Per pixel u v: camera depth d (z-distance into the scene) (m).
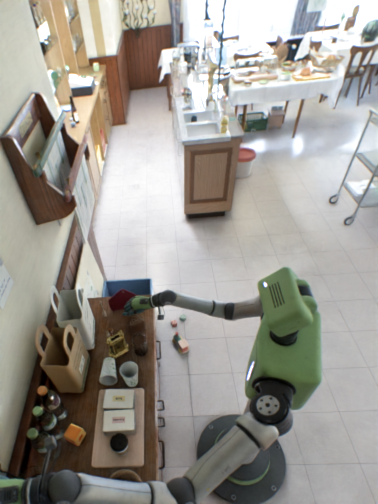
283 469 1.880
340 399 2.160
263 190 3.898
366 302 2.660
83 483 0.717
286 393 0.893
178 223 3.631
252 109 5.555
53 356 1.335
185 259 3.225
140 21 6.091
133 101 6.458
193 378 2.367
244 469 1.815
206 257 3.214
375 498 1.784
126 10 5.747
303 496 1.823
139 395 1.332
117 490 0.745
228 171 3.179
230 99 4.156
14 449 1.156
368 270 2.888
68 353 1.209
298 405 0.990
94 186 3.739
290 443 2.012
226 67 4.177
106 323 1.622
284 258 3.095
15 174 1.292
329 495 1.814
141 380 1.395
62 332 1.348
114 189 4.264
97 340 1.558
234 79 4.251
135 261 3.280
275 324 0.791
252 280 2.948
